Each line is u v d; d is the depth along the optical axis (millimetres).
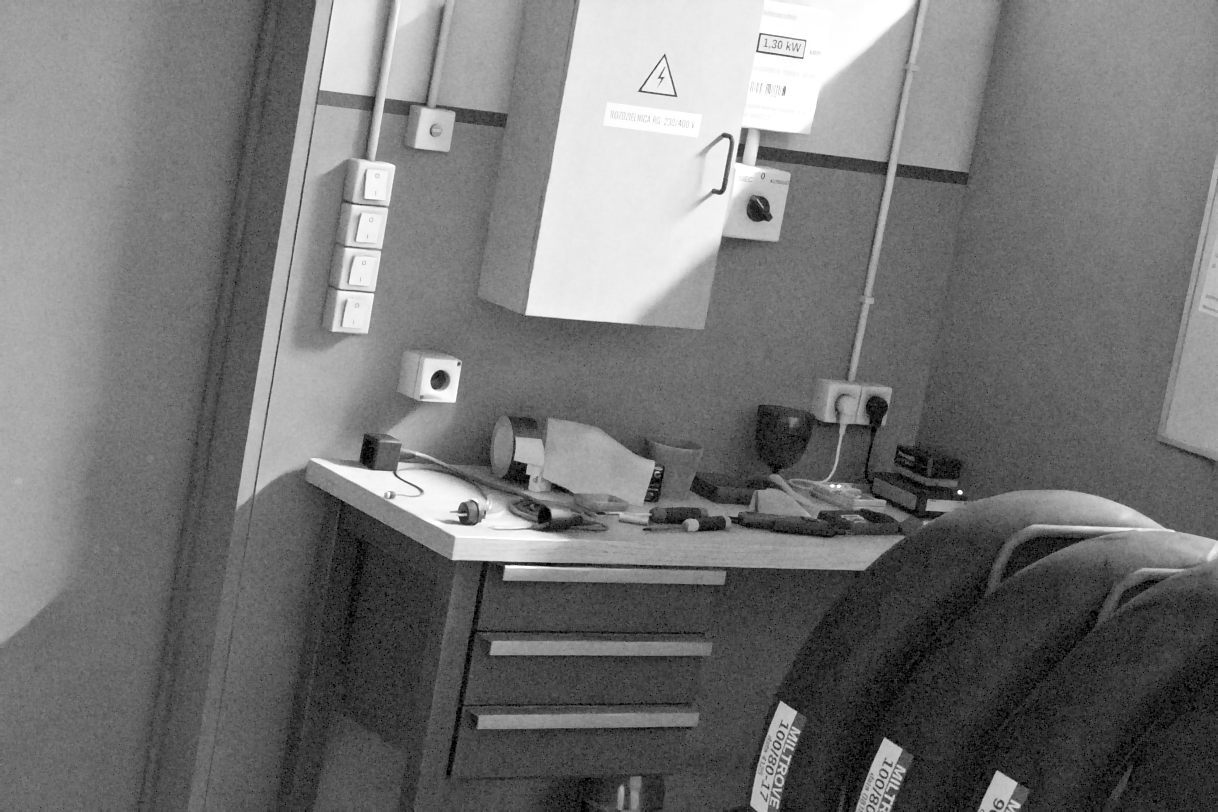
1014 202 5548
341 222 4919
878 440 5698
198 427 5060
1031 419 5480
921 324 5687
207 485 5047
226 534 4980
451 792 5343
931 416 5714
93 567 5015
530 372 5215
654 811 5340
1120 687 2486
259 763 5103
